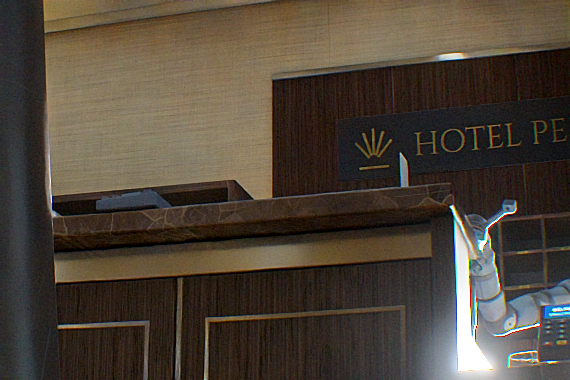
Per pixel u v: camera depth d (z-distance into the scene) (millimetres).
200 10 5006
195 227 2072
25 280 189
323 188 4558
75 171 4983
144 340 2121
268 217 2028
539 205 4236
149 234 2117
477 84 4466
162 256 2156
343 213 1984
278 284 2070
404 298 1983
